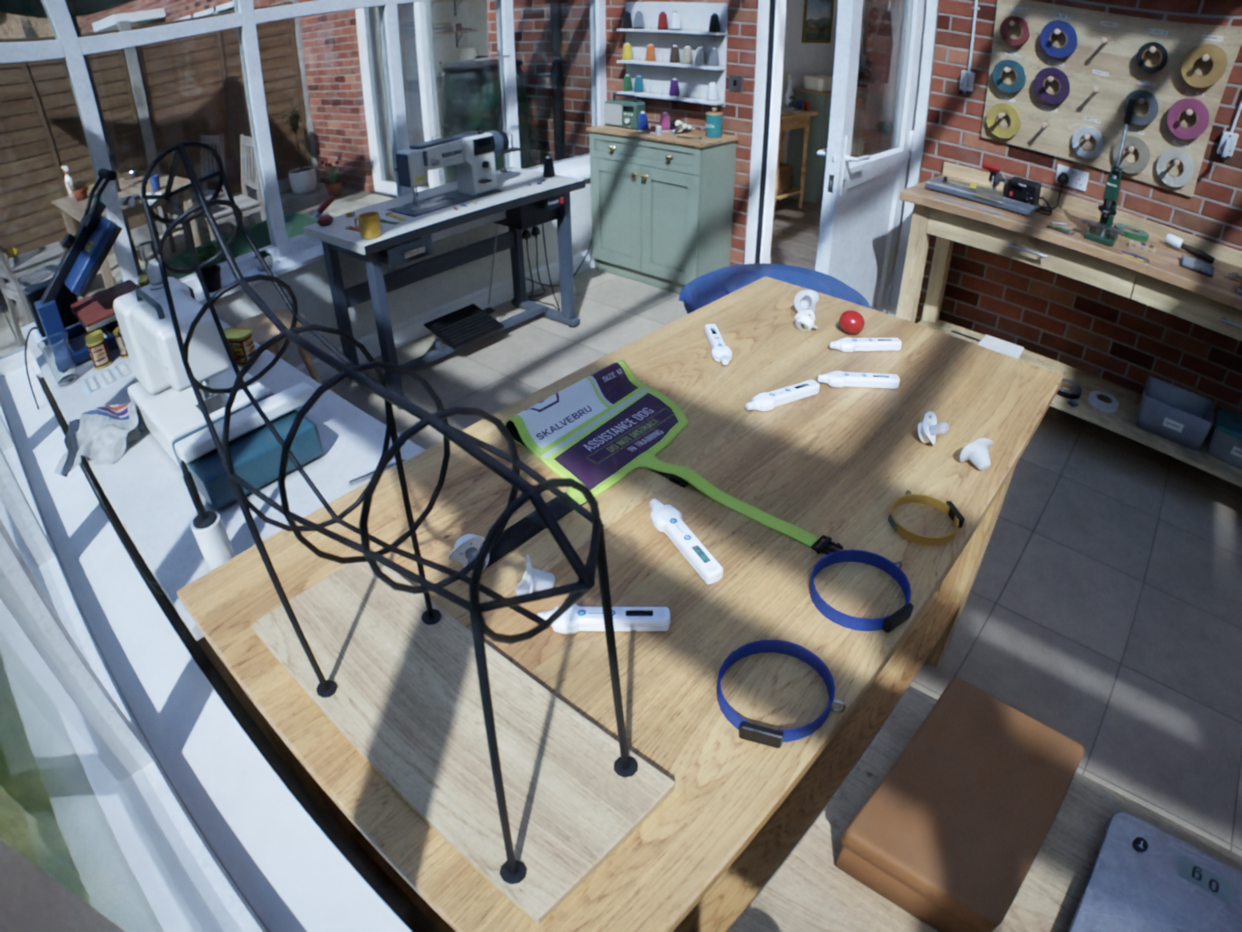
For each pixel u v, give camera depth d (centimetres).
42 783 152.8
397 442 47.0
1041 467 274.3
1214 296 208.8
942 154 306.8
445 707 78.1
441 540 103.9
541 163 478.0
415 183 288.5
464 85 411.3
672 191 378.5
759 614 92.3
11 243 473.4
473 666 83.0
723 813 69.6
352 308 331.8
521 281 386.5
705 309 170.4
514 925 59.6
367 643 85.4
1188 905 55.4
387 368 57.0
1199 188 235.1
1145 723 172.0
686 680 83.8
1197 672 184.4
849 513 108.7
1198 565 223.4
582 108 432.6
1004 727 69.7
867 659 85.7
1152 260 227.0
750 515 108.1
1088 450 284.7
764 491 113.2
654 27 370.1
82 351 178.0
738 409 133.2
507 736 75.2
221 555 108.3
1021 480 267.1
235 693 159.5
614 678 61.7
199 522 104.9
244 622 89.6
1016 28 253.4
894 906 61.9
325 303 319.2
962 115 291.1
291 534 104.5
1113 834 62.9
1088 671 189.5
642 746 76.4
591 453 121.2
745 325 163.2
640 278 426.0
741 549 102.4
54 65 446.9
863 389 139.7
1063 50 242.8
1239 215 228.5
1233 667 184.2
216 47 542.1
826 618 91.4
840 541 103.5
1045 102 261.8
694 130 384.8
